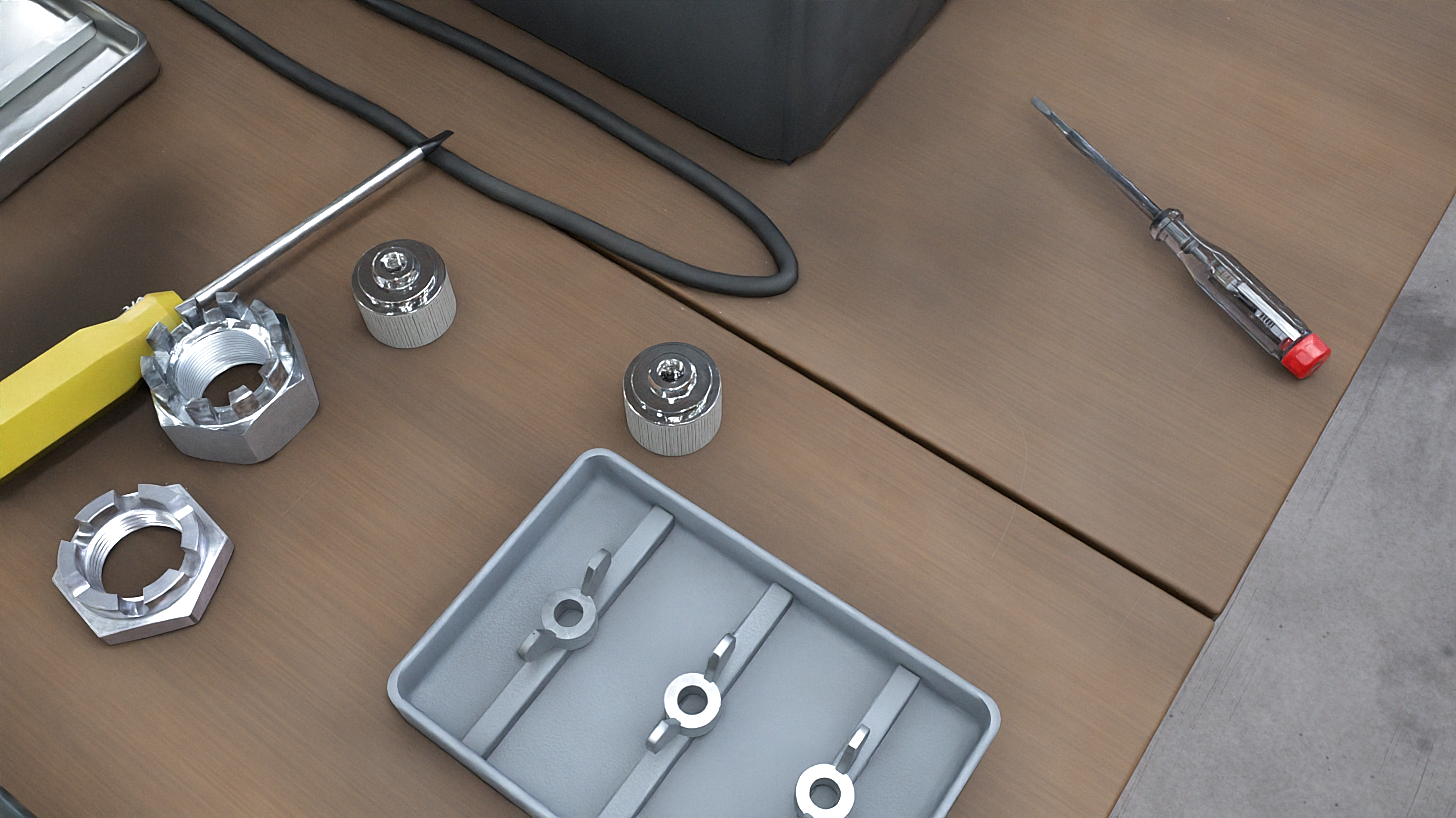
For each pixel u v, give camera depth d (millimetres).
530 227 482
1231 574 415
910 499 427
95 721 390
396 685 375
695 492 428
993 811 378
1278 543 1360
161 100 512
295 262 474
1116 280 471
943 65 523
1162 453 436
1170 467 434
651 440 428
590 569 383
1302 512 1378
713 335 459
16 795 379
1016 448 437
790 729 386
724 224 483
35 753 385
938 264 474
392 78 518
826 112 483
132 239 478
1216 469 433
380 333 449
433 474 431
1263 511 426
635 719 388
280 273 471
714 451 436
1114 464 434
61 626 405
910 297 467
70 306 463
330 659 400
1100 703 394
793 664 396
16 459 417
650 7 465
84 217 483
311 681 396
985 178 494
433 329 451
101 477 430
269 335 429
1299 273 473
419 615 407
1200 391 448
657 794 377
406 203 487
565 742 384
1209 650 1303
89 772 382
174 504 408
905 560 417
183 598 398
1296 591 1334
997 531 422
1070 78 520
